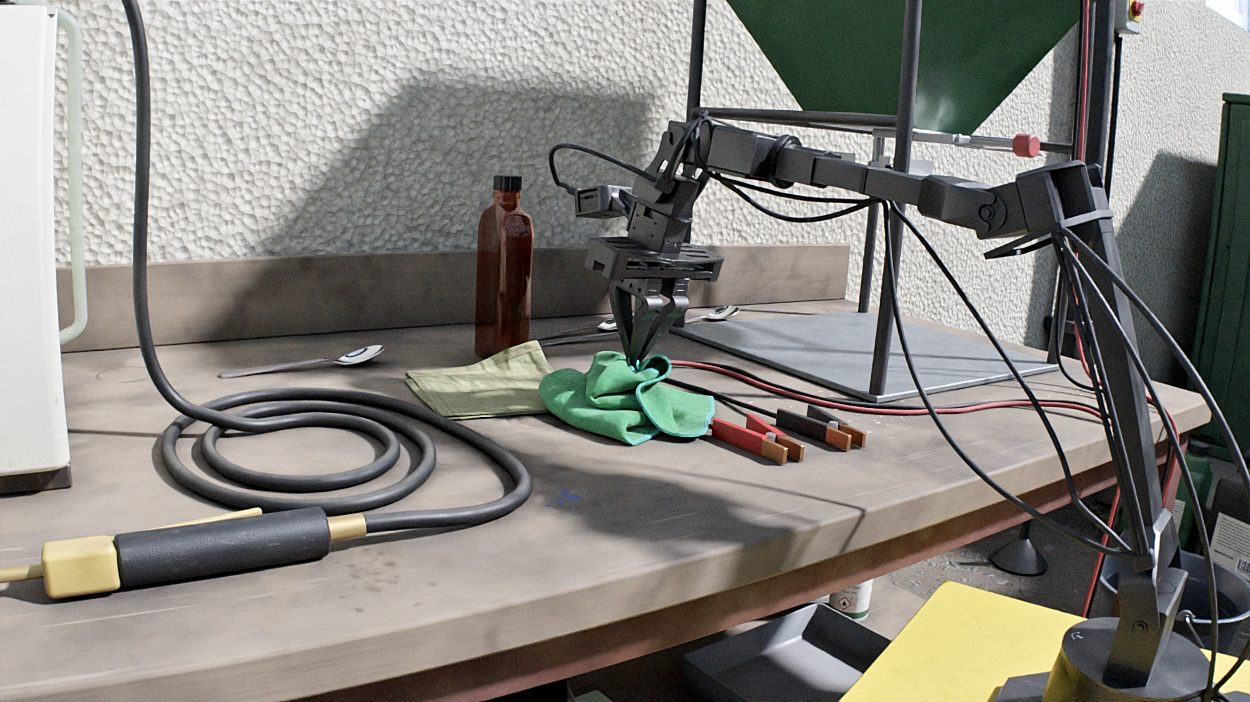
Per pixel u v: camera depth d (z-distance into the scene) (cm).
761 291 155.2
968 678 73.2
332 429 80.2
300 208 117.0
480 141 129.1
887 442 86.3
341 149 118.3
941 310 196.1
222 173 110.3
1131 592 56.5
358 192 121.0
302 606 50.1
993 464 81.3
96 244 103.3
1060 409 101.1
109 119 100.9
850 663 128.7
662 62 142.9
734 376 106.7
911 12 90.3
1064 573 197.5
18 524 55.1
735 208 157.5
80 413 78.3
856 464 79.8
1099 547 57.5
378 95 119.4
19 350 56.3
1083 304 56.1
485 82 127.5
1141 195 241.7
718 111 117.3
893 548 77.1
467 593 53.5
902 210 94.8
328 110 116.1
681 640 65.1
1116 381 58.9
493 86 128.3
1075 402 98.7
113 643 43.6
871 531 70.6
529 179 134.7
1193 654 60.5
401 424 79.8
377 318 119.0
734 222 158.0
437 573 55.6
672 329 128.4
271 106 111.9
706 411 90.2
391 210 124.1
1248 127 232.9
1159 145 243.6
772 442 79.6
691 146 80.7
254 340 109.8
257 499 61.4
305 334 114.1
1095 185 61.8
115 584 47.9
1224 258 245.6
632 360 88.9
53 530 55.1
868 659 129.4
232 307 108.0
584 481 72.5
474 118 127.8
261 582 52.3
